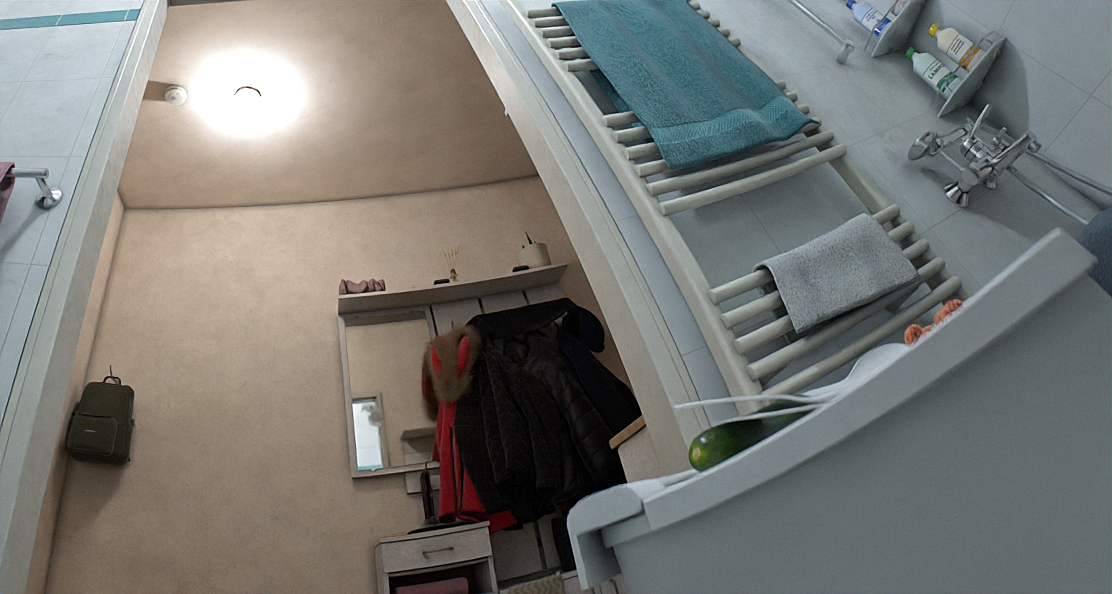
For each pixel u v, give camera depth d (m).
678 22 0.959
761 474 0.120
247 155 2.834
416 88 2.595
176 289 2.581
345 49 2.484
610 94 0.872
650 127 0.719
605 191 0.751
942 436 0.069
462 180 2.936
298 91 2.610
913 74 0.735
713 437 0.202
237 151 2.820
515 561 1.174
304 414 1.935
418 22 2.406
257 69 2.548
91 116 1.076
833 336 0.349
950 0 0.659
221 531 1.488
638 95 0.795
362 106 2.653
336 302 2.431
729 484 0.129
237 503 1.595
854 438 0.098
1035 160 0.401
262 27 2.432
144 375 2.151
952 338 0.083
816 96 0.792
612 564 0.159
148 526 1.507
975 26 0.583
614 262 0.631
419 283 2.457
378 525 1.450
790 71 0.879
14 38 1.385
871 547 0.065
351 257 2.659
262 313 2.420
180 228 2.944
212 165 2.878
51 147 1.000
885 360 0.204
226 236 2.870
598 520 0.168
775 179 0.588
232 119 2.445
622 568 0.146
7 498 0.429
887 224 0.448
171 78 2.585
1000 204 0.386
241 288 2.561
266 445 1.821
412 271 2.527
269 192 2.982
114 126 1.037
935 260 0.342
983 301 0.078
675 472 0.374
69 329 0.687
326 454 1.758
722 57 0.832
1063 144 0.348
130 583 1.279
